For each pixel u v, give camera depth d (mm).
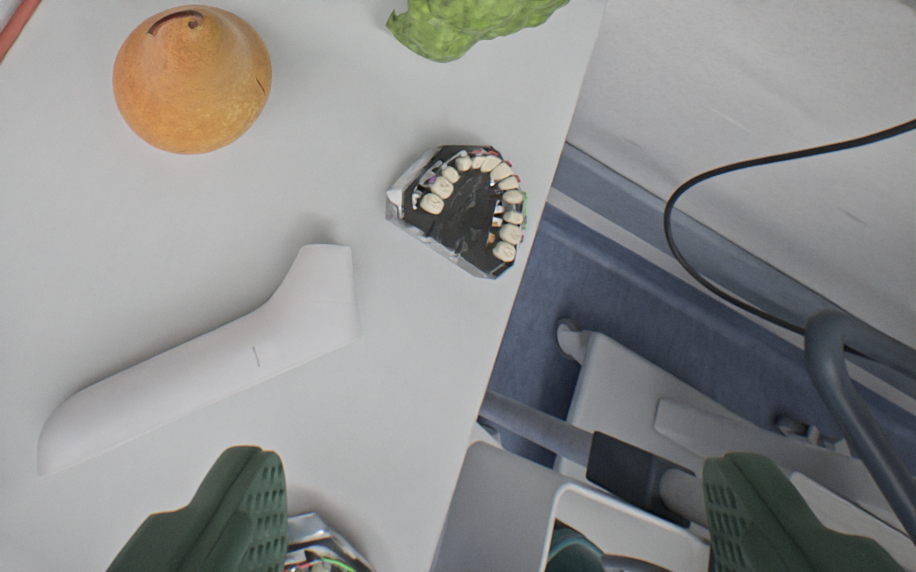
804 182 818
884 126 657
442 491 311
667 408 1168
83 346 276
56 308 277
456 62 395
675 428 1133
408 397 319
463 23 303
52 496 256
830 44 591
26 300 274
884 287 979
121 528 261
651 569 356
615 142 949
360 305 326
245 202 321
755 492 99
